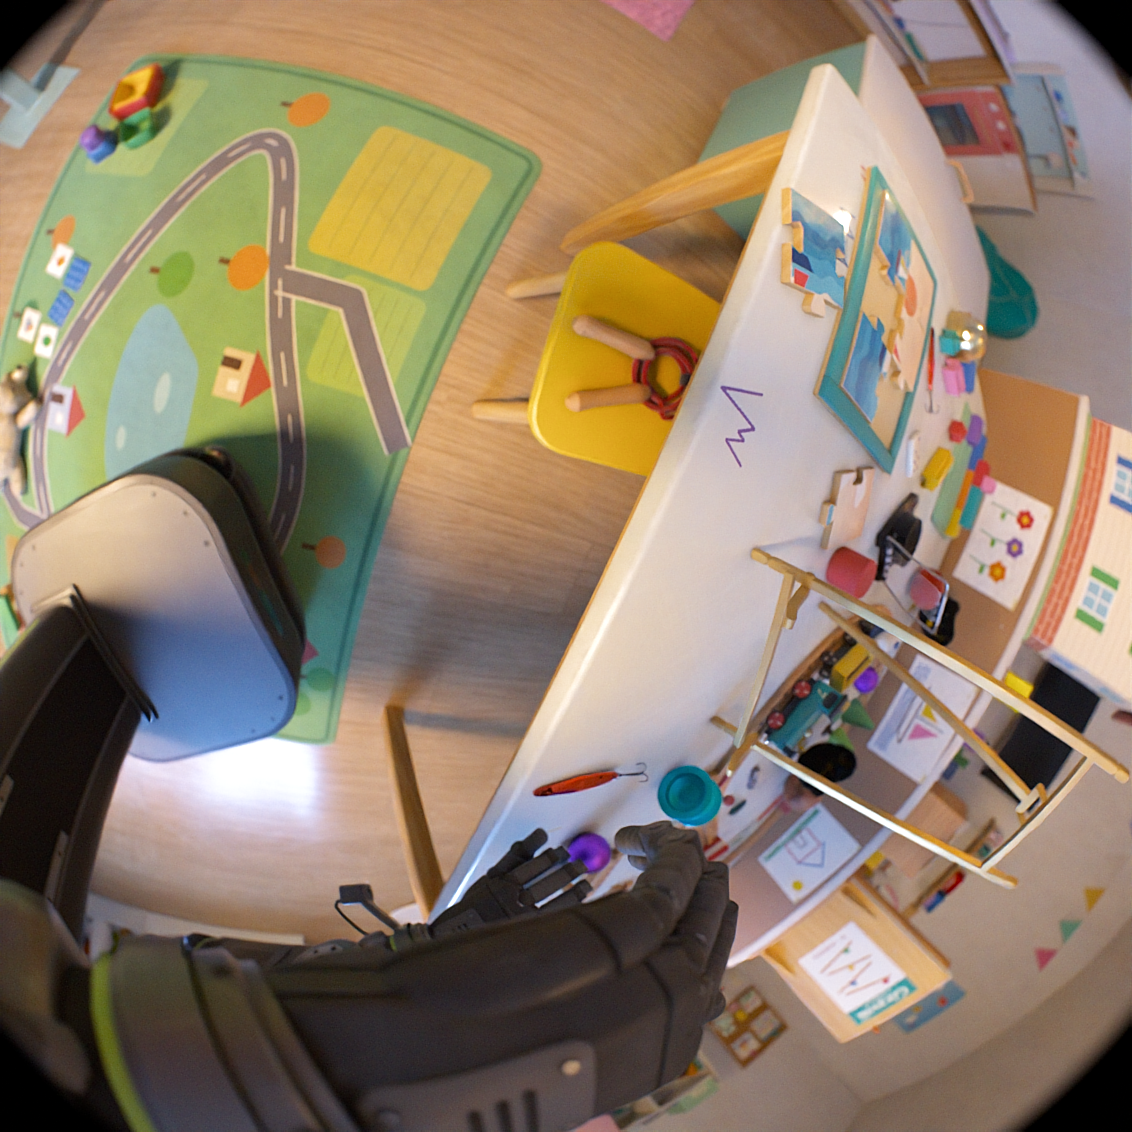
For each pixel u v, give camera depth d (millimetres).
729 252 783
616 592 247
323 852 985
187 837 748
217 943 185
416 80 393
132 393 423
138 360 408
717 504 249
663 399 502
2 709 131
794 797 542
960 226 468
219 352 481
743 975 1821
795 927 610
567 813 324
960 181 831
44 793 147
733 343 209
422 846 580
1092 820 569
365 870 1095
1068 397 359
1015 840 118
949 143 716
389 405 649
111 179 216
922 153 346
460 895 326
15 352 236
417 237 546
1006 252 1124
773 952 640
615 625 251
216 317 455
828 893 568
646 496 244
